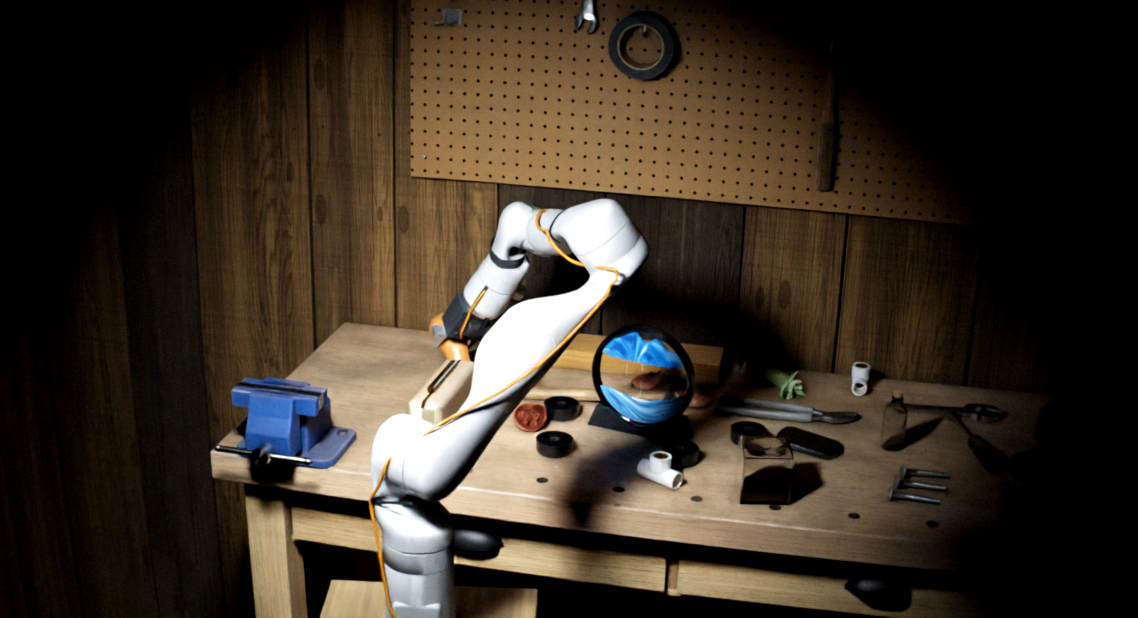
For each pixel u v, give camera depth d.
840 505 2.076
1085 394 2.488
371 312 2.736
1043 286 2.440
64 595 3.078
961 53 2.314
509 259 2.216
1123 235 2.395
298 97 2.615
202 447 2.927
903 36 2.326
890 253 2.479
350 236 2.691
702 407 2.411
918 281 2.485
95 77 2.692
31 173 2.797
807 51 2.370
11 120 2.706
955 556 1.973
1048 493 2.046
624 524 2.065
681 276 2.580
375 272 2.705
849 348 2.554
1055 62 2.283
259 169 2.682
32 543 2.927
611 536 2.141
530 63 2.479
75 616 3.134
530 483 2.120
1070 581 1.948
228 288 2.783
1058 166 2.341
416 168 2.590
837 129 2.404
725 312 2.585
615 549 2.147
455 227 2.640
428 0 2.478
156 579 3.079
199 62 2.634
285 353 2.805
